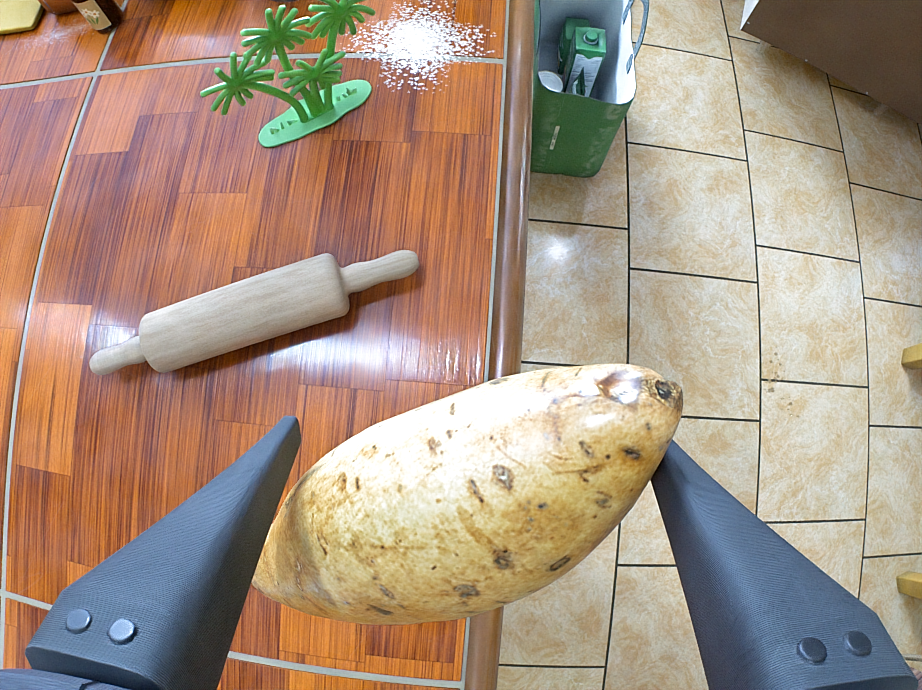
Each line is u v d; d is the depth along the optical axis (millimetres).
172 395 391
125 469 382
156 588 80
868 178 1392
